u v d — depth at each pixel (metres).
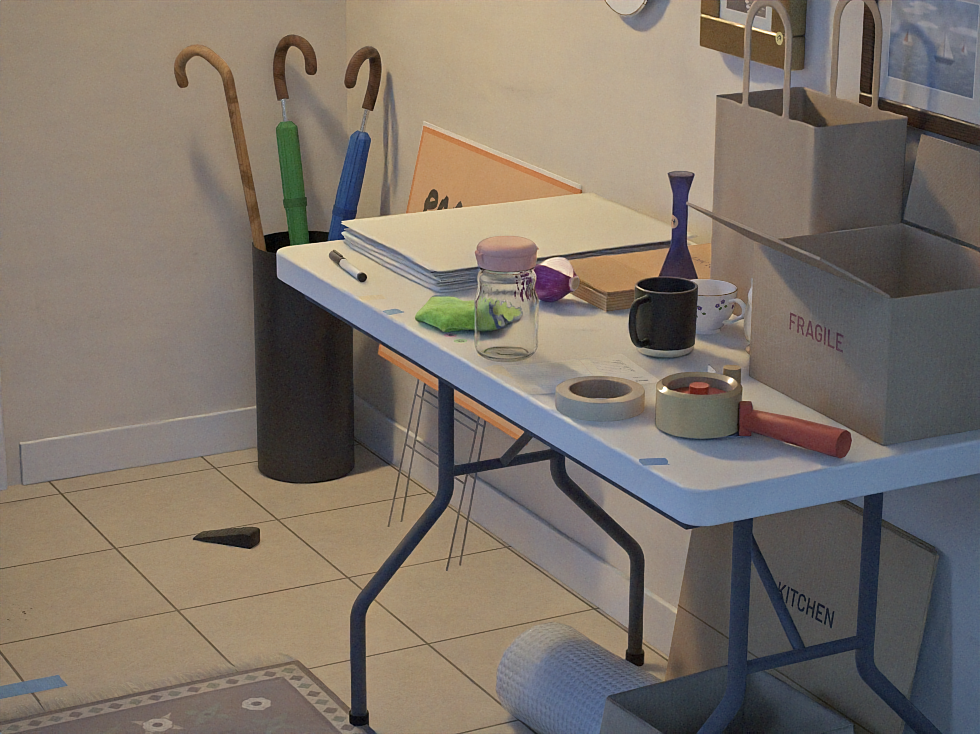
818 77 3.382
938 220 3.005
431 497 4.699
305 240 4.775
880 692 3.096
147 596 4.212
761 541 3.617
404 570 4.334
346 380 4.759
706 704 3.464
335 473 4.788
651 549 3.999
